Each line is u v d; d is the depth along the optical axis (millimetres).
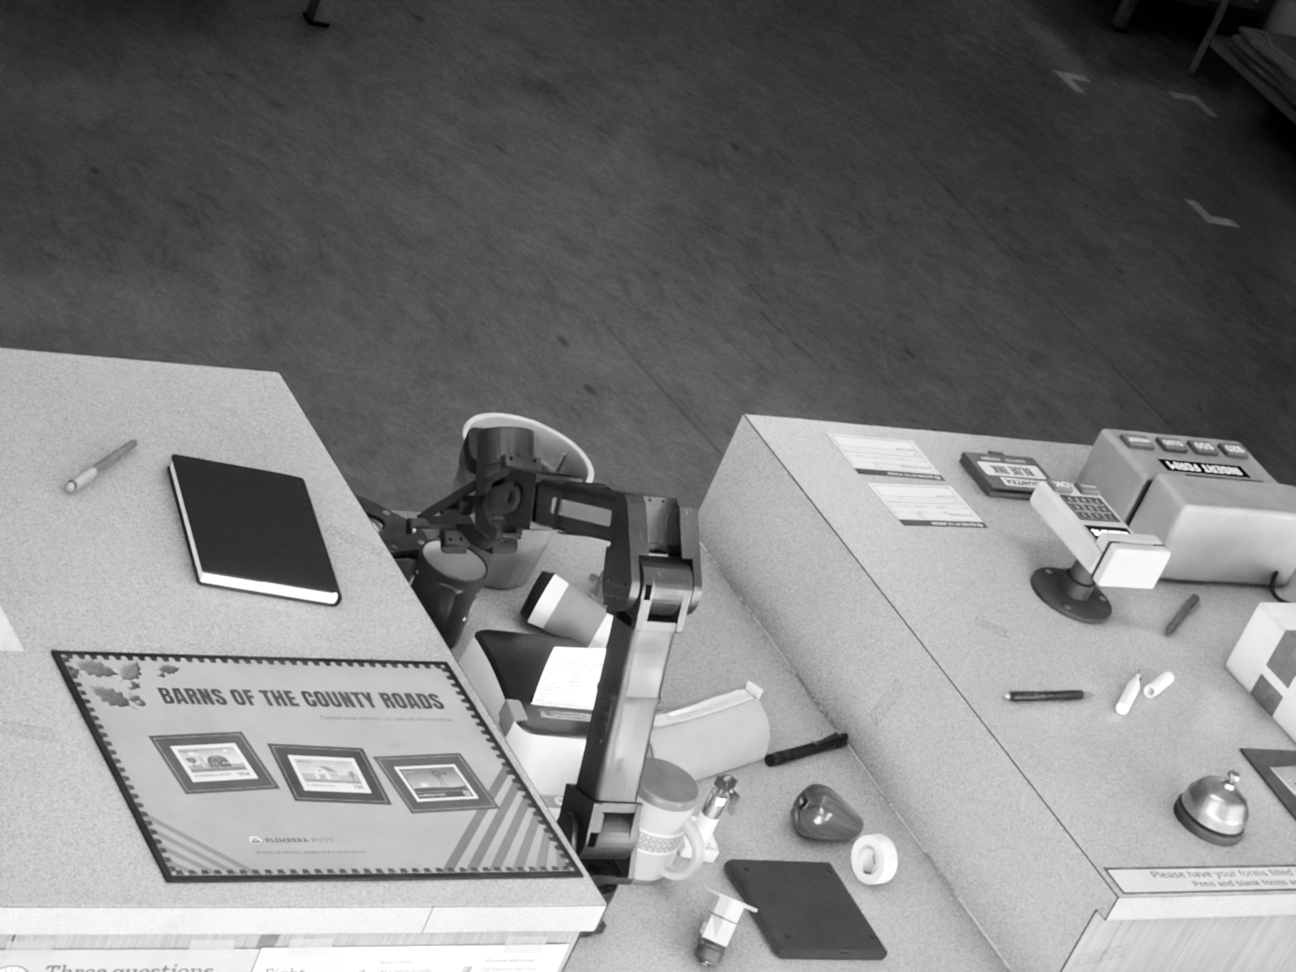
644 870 3525
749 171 7820
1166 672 3971
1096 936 3582
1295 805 3833
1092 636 4008
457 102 7516
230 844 3012
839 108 8402
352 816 3121
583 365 6637
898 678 3866
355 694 3297
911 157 8302
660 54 8249
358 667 3340
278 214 6694
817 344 7142
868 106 8494
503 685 3520
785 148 8030
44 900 2848
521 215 7129
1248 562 4254
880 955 3579
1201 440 4364
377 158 7099
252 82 7191
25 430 3485
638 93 7973
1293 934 3755
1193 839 3686
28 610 3209
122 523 3405
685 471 6419
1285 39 9717
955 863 3756
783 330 7137
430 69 7620
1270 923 3719
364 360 6308
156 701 3157
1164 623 4111
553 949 3194
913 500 4133
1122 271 8196
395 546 3800
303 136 7054
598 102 7830
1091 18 9866
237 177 6767
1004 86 9032
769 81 8376
